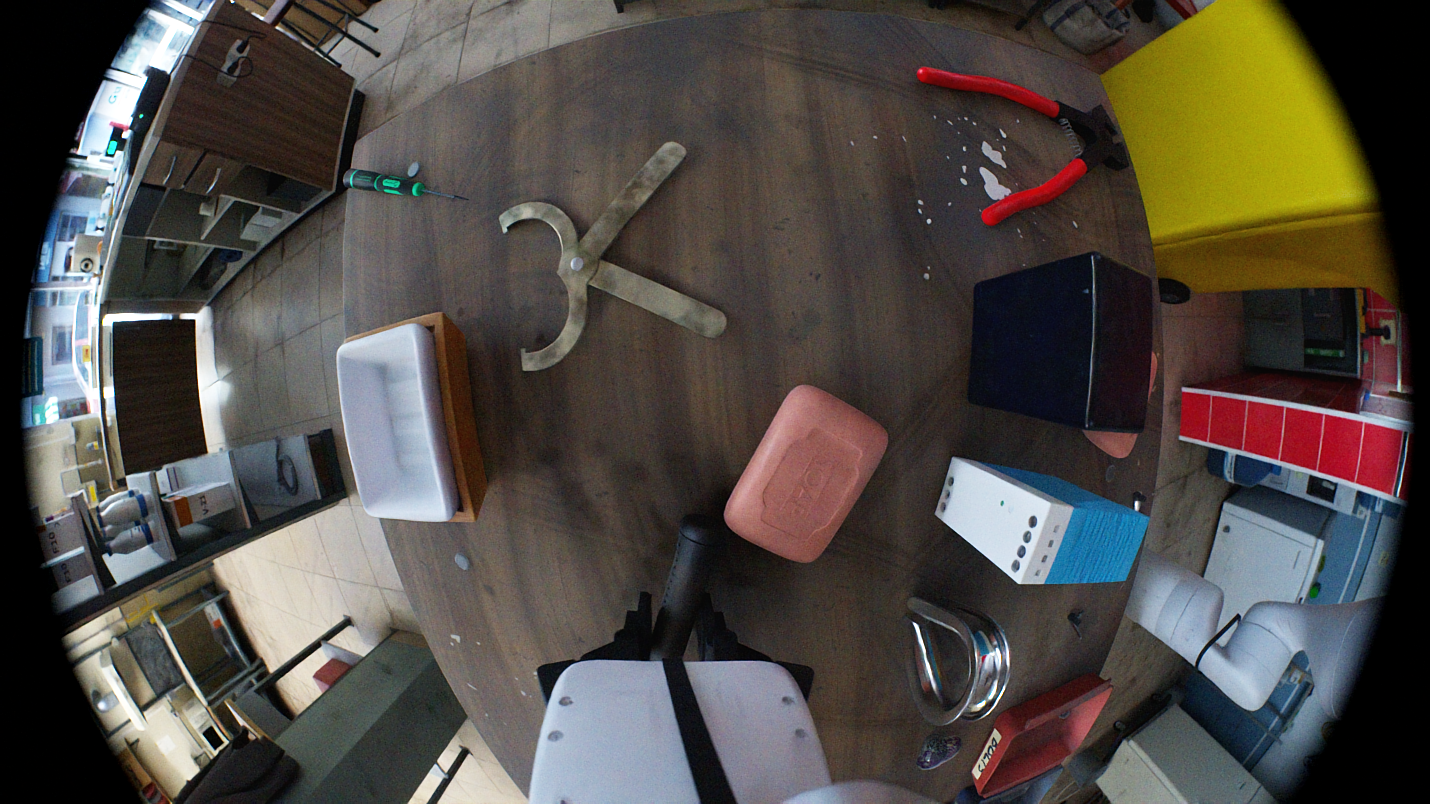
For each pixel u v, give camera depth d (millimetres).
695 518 209
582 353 218
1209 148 352
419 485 204
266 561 1312
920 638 212
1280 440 445
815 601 233
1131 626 1167
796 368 215
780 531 199
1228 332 936
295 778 353
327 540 1233
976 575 228
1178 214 537
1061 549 130
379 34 899
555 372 219
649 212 206
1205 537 1090
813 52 187
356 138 985
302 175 752
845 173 199
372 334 183
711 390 218
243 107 387
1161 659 1212
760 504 197
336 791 426
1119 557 130
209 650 1128
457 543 238
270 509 999
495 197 206
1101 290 106
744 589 233
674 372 217
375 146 200
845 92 190
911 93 188
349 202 207
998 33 853
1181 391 1004
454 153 202
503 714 263
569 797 68
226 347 1139
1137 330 107
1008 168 191
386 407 202
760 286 210
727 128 197
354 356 178
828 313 210
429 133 199
